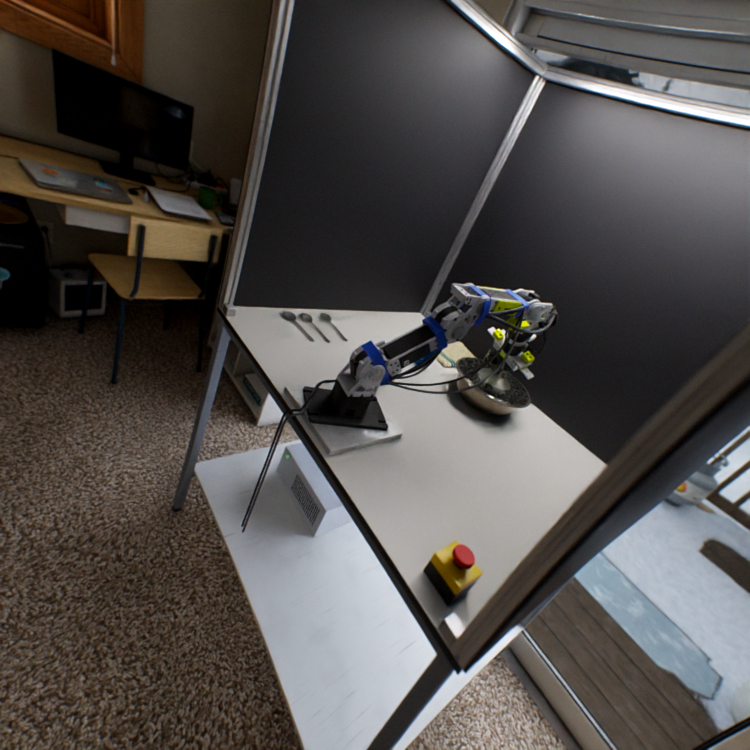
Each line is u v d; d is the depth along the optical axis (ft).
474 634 2.270
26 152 6.972
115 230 6.843
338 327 4.949
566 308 4.893
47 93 7.227
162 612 4.792
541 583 1.954
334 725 3.933
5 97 7.046
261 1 8.015
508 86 4.833
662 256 4.252
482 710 5.263
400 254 5.381
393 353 3.392
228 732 4.270
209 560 5.364
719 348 4.003
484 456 3.943
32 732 3.923
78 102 7.109
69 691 4.148
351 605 4.770
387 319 5.700
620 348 4.533
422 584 2.609
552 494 3.875
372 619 4.741
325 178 4.167
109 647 4.444
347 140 4.076
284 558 4.899
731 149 3.919
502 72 4.680
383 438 3.493
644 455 1.629
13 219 6.791
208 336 9.108
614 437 4.630
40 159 6.969
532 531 3.373
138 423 6.629
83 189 6.525
